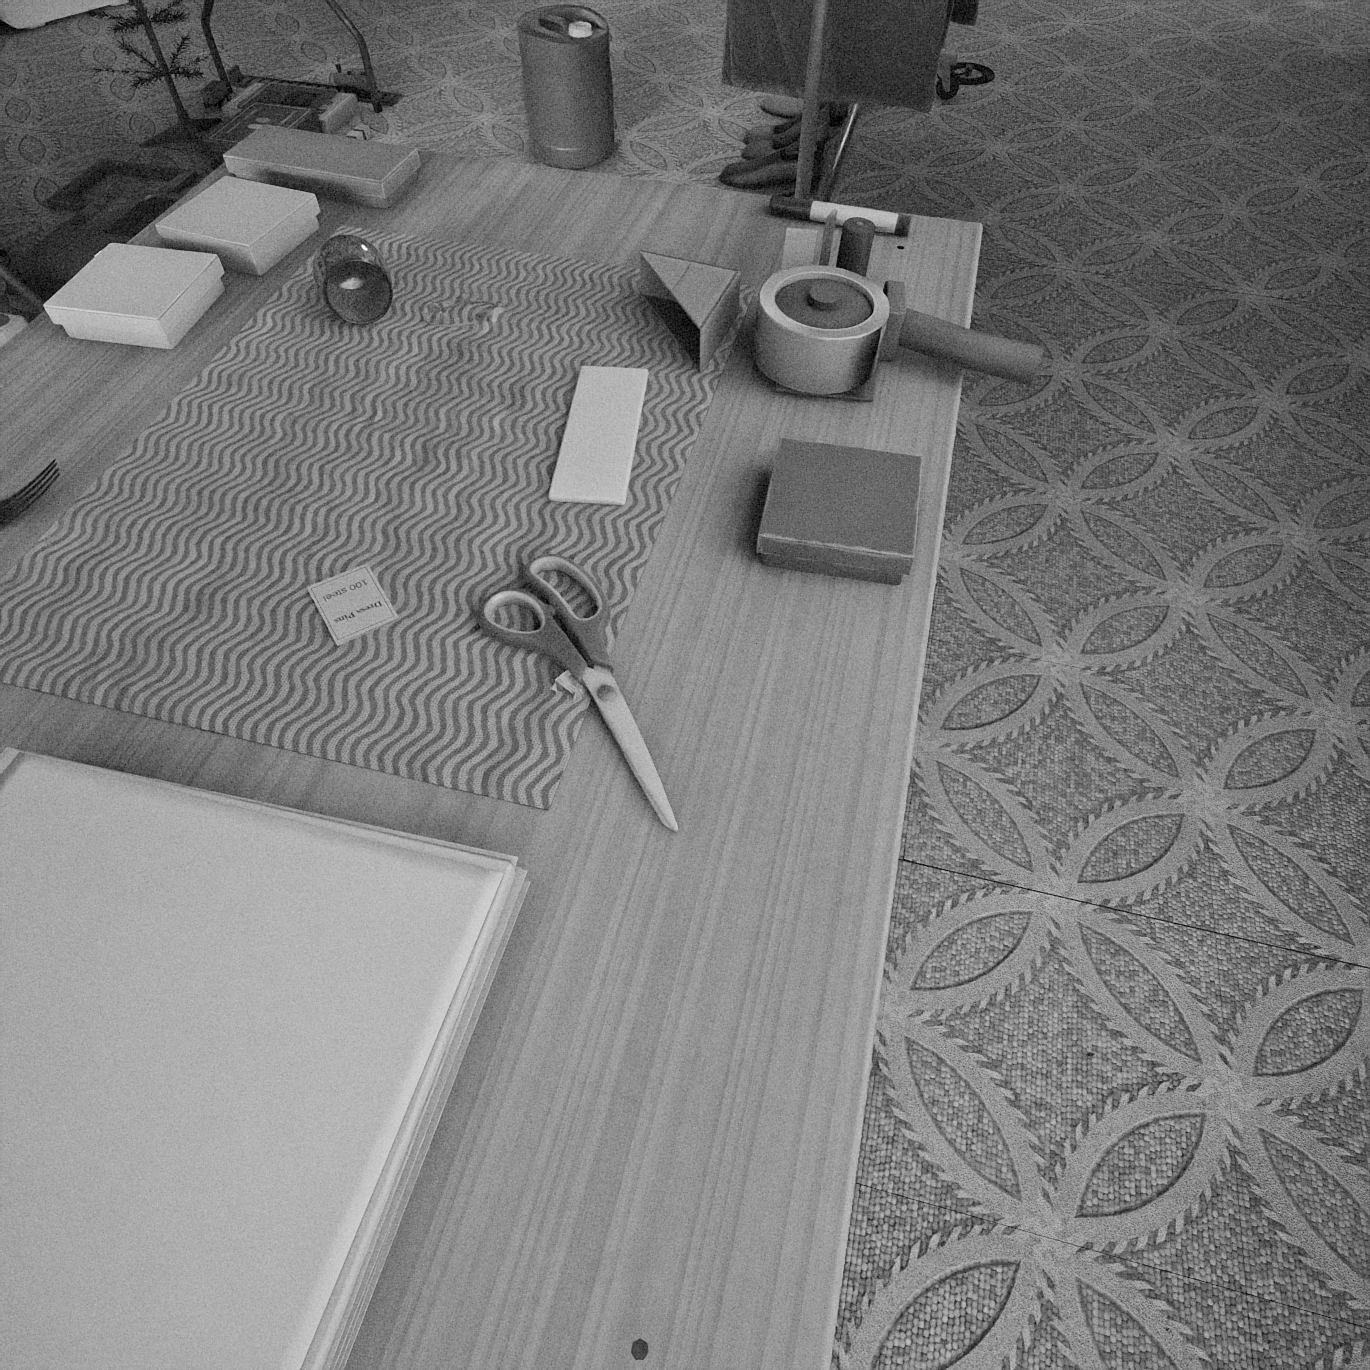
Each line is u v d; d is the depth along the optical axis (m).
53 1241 0.350
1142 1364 1.050
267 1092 0.382
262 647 0.562
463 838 0.487
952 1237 1.123
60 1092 0.382
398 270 0.819
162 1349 0.331
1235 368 2.192
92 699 0.538
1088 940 1.348
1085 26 3.489
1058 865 1.419
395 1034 0.397
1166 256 2.495
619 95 3.092
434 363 0.736
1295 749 1.549
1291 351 2.235
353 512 0.633
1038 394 2.127
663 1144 0.400
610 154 2.817
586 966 0.446
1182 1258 1.111
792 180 2.680
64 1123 0.375
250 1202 0.358
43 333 0.759
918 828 1.455
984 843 1.441
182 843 0.450
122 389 0.715
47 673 0.549
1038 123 2.983
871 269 0.827
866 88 1.988
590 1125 0.404
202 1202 0.358
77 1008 0.402
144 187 2.690
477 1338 0.358
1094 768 1.524
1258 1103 1.216
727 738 0.525
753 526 0.629
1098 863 1.422
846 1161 0.396
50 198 2.603
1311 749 1.549
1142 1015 1.284
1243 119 3.011
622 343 0.754
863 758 0.518
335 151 0.895
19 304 2.150
